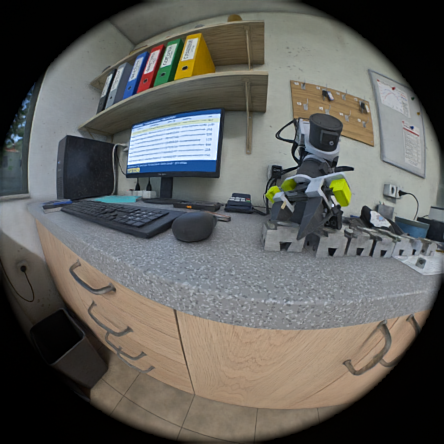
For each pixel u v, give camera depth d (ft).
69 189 1.590
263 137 2.052
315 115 0.546
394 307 0.219
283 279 0.415
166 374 0.946
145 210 0.961
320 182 0.529
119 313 0.771
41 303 1.228
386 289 0.257
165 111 2.023
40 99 0.838
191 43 1.067
